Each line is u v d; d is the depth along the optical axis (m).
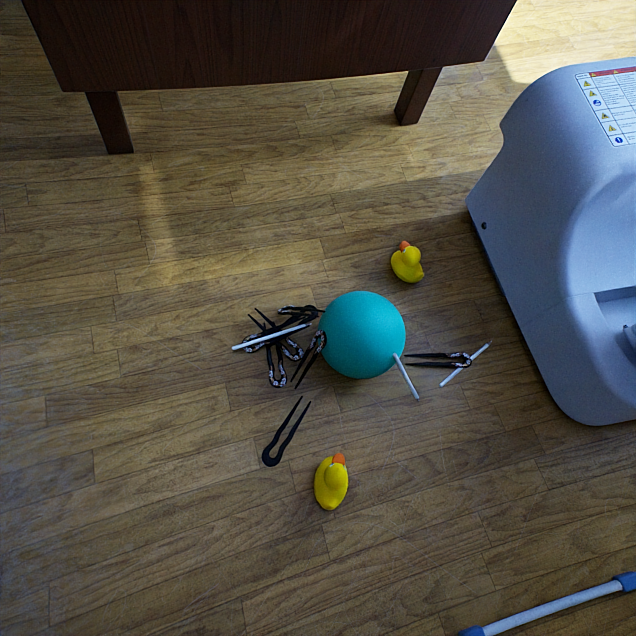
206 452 0.936
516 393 1.088
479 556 0.941
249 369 1.013
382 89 1.411
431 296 1.157
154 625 0.825
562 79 0.982
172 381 0.980
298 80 1.000
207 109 1.279
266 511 0.911
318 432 0.983
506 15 1.021
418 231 1.230
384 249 1.192
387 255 1.186
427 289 1.163
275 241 1.151
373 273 1.158
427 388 1.059
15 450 0.894
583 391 0.984
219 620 0.839
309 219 1.193
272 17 0.869
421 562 0.920
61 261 1.048
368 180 1.272
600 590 0.938
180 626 0.829
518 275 1.101
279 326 1.022
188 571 0.858
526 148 1.023
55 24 0.795
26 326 0.983
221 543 0.881
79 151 1.165
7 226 1.062
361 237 1.195
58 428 0.917
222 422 0.962
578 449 1.059
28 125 1.170
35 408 0.925
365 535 0.922
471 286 1.186
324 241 1.174
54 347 0.974
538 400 1.090
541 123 0.986
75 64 0.856
